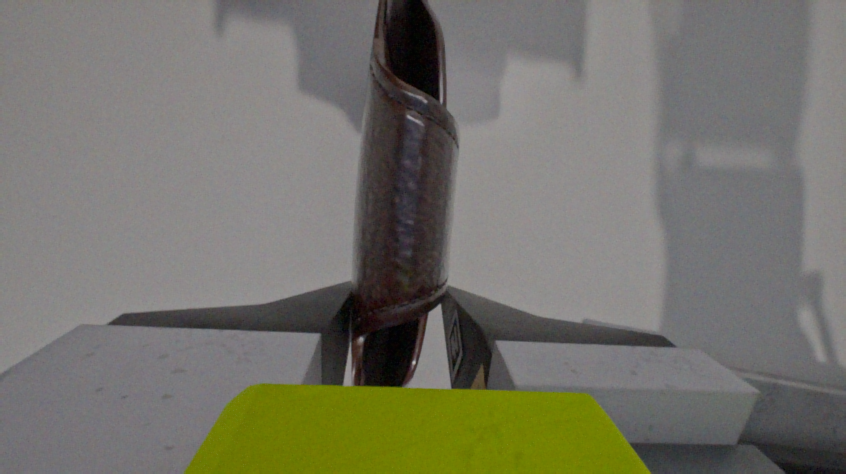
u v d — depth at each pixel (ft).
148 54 0.583
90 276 0.610
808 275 0.600
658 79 0.579
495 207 0.596
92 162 0.596
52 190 0.600
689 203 0.593
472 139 0.589
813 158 0.586
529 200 0.595
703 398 0.169
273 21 0.578
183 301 0.612
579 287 0.605
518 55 0.578
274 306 0.247
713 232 0.596
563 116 0.585
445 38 0.577
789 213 0.593
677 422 0.173
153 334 0.177
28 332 0.618
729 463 0.169
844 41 0.573
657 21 0.573
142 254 0.607
